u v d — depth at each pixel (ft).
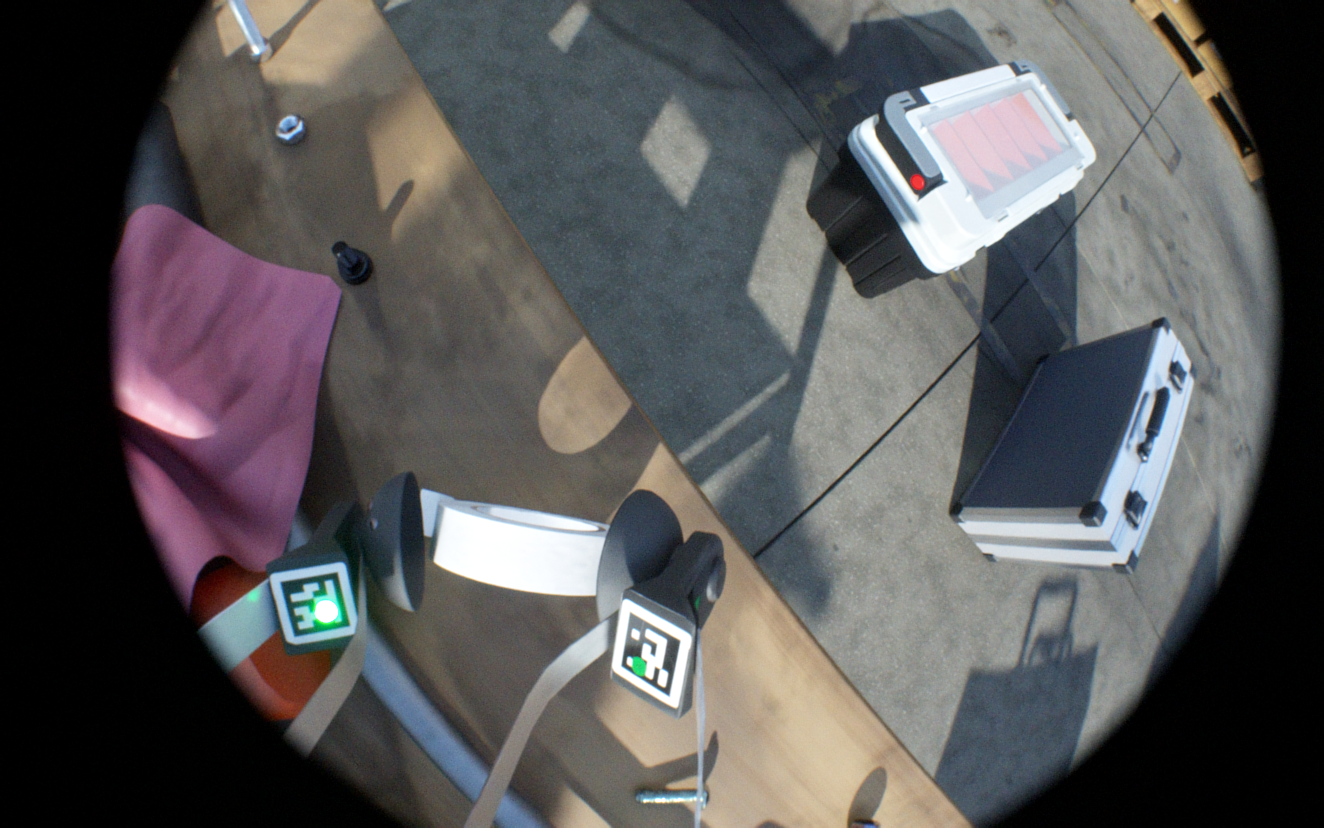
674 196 3.108
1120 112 5.172
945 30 4.438
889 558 2.829
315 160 0.643
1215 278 4.927
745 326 2.993
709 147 3.275
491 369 0.638
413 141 0.690
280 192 0.617
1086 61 5.278
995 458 3.077
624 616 0.336
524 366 0.650
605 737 0.544
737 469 2.752
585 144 3.052
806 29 3.863
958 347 3.368
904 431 3.080
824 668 0.635
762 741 0.586
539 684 0.269
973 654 2.788
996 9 4.917
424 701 0.447
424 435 0.594
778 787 0.570
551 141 3.000
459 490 0.588
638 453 0.658
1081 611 3.086
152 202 0.460
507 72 3.057
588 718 0.546
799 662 0.630
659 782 0.540
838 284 3.240
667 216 3.058
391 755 0.467
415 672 0.510
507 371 0.643
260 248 0.591
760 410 2.877
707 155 3.253
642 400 2.724
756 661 0.618
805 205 3.342
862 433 3.001
